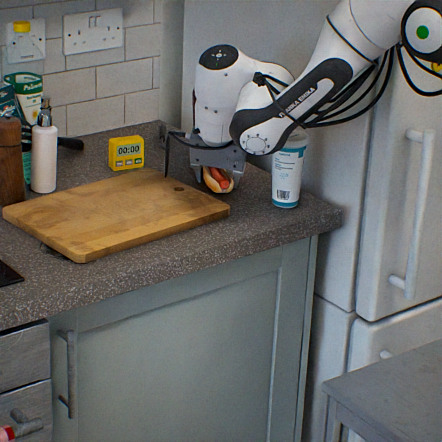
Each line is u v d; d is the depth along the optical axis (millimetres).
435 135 2049
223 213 2103
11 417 1834
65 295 1823
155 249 1974
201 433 2217
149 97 2569
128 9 2450
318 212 2152
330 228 2166
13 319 1776
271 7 2252
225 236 2035
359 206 2179
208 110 2037
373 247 2169
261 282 2171
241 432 2291
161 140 2364
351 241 2216
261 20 2285
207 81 1984
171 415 2146
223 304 2127
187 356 2117
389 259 2188
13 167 2080
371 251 2176
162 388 2105
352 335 2295
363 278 2211
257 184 2268
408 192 2152
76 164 2327
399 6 1779
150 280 1926
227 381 2210
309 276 2239
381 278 2194
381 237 2153
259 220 2106
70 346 1864
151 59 2535
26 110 2267
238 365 2214
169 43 2561
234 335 2176
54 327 1884
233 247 2022
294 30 2212
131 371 2041
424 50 1706
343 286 2265
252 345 2219
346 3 1842
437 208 2226
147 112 2580
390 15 1790
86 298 1852
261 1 2272
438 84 2095
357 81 1908
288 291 2216
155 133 2518
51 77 2390
